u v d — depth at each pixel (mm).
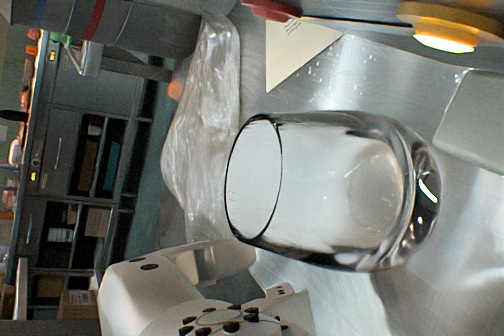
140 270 225
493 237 231
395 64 307
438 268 257
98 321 2229
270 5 137
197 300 186
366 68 332
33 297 4192
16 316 2176
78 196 3950
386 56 315
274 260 407
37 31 3479
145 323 190
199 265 312
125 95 3855
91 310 2522
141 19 850
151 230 3680
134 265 235
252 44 503
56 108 3664
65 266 4171
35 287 4339
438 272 257
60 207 4532
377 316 292
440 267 256
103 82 3762
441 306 252
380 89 316
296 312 239
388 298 286
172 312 176
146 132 4201
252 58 498
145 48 949
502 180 231
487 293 230
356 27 143
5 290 2465
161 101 3898
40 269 2629
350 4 101
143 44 927
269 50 463
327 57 376
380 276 294
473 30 77
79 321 2194
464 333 238
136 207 4175
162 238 3411
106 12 829
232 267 307
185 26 876
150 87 4280
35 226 3869
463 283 242
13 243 3795
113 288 218
